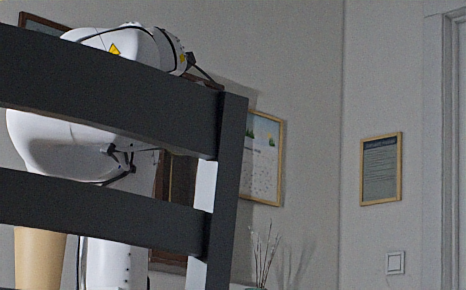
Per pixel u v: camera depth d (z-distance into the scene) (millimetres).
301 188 3688
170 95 1044
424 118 3647
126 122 992
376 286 3708
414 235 3630
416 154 3665
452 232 3586
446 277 3541
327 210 3797
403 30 3769
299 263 3650
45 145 1295
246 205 3453
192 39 3298
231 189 1108
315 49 3805
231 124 1105
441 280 3526
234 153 1110
